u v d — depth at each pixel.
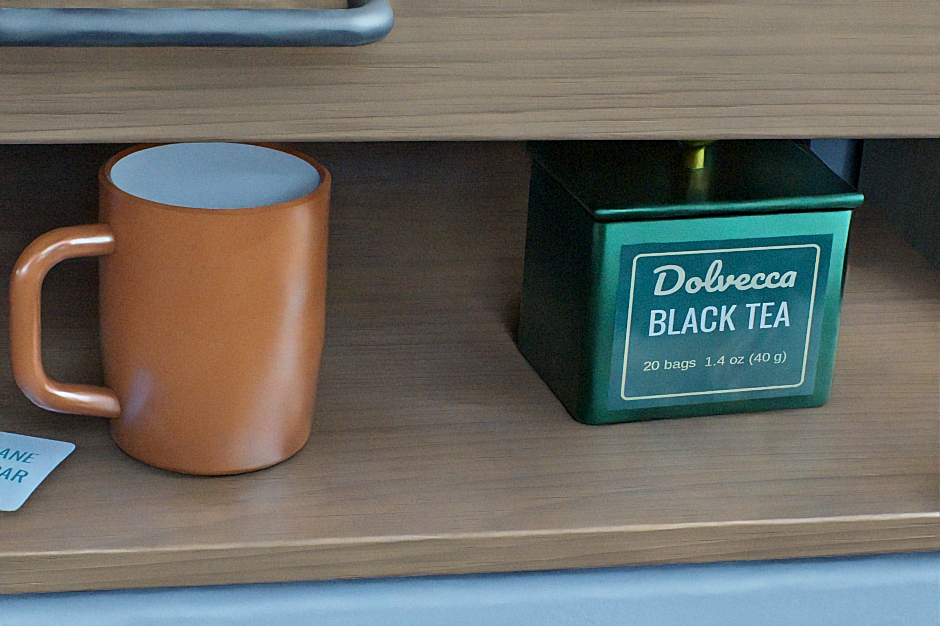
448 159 1.141
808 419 0.880
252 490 0.797
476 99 0.716
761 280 0.858
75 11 0.646
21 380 0.781
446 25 0.705
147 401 0.792
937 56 0.742
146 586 0.760
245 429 0.795
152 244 0.768
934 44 0.740
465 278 0.994
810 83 0.737
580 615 0.806
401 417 0.860
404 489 0.805
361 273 0.992
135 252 0.773
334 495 0.797
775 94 0.736
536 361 0.901
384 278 0.988
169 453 0.798
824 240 0.860
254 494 0.794
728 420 0.875
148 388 0.789
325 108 0.707
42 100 0.688
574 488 0.814
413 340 0.928
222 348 0.779
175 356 0.780
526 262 0.906
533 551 0.785
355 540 0.770
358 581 0.792
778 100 0.737
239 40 0.655
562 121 0.725
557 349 0.877
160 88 0.694
